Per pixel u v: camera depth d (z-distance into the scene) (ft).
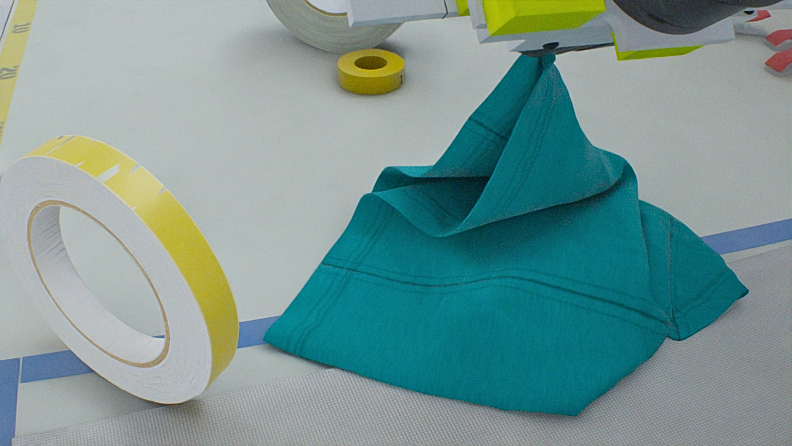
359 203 1.513
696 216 1.567
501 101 1.244
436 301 1.314
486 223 1.372
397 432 1.137
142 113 1.886
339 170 1.687
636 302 1.227
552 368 1.182
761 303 1.350
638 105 1.933
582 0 0.749
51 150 0.997
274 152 1.743
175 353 1.059
